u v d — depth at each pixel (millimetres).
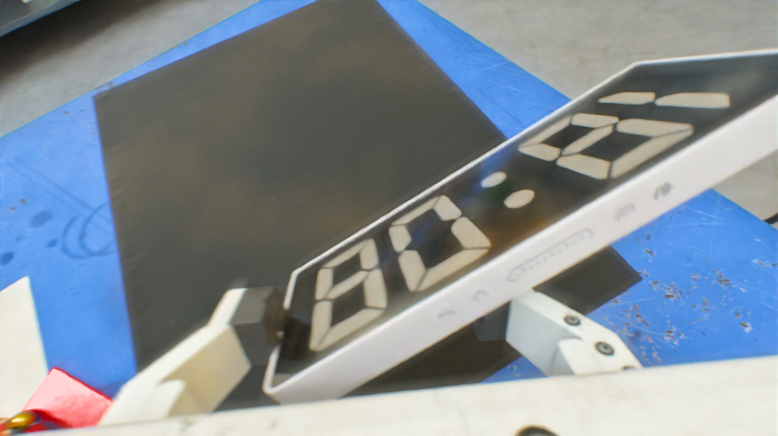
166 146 273
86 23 1782
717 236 198
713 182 79
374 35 306
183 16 1718
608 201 77
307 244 220
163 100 298
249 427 58
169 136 277
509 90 264
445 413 56
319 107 274
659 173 76
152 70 318
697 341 175
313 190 238
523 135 131
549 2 1465
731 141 76
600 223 80
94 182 268
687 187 79
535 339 89
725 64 96
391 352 85
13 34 1806
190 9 1739
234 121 277
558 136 115
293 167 249
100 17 1794
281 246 221
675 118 88
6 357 211
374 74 284
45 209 261
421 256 100
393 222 130
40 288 230
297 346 96
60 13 1852
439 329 85
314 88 284
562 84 1253
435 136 248
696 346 174
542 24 1408
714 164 78
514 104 257
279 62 304
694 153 76
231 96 291
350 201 231
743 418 52
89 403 191
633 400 55
